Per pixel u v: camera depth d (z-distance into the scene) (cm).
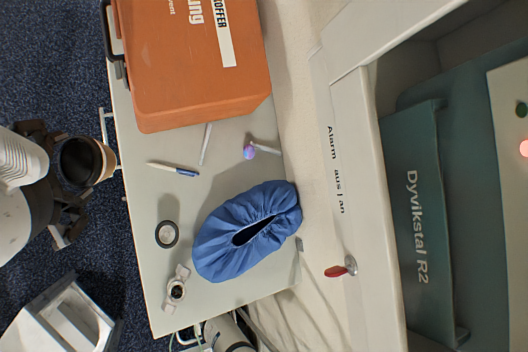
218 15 67.0
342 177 32.8
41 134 34.8
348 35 26.3
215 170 81.2
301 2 66.6
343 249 34.8
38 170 23.7
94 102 140.2
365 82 25.8
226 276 74.3
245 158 84.6
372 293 29.1
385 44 22.5
